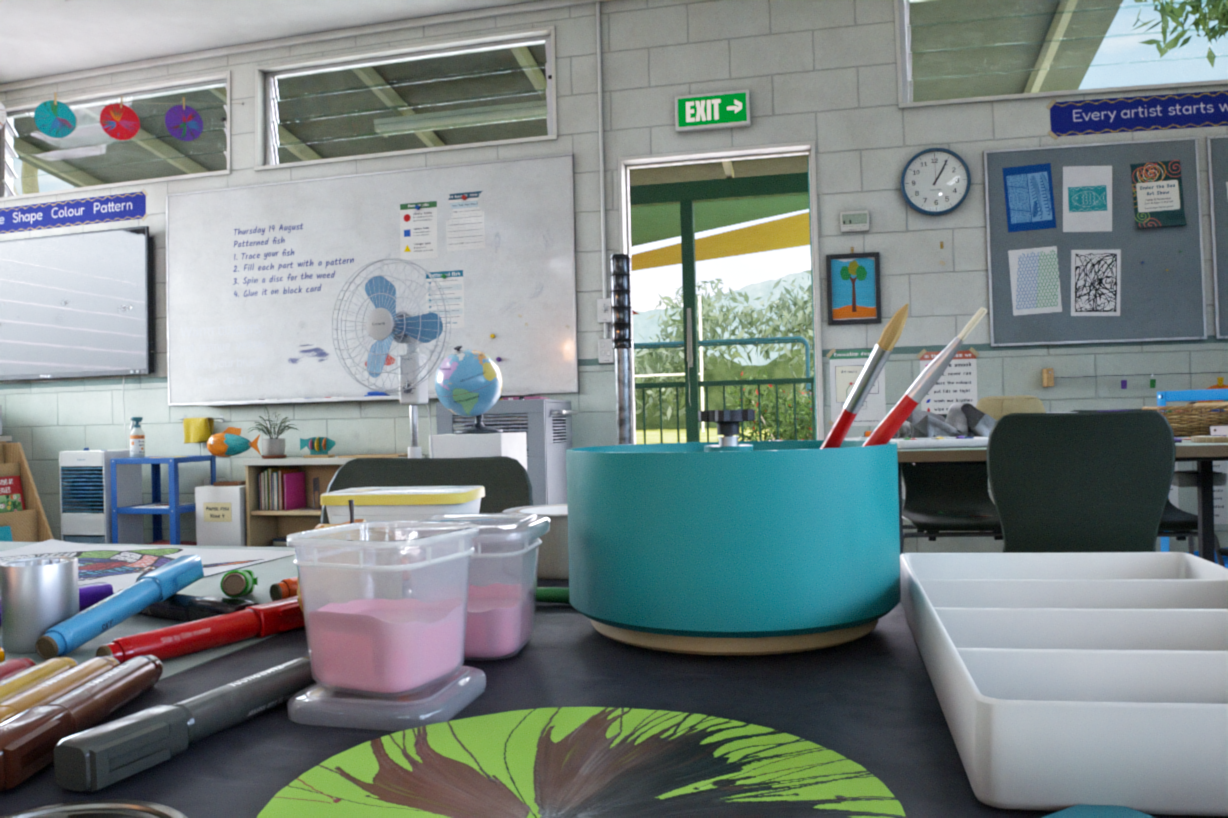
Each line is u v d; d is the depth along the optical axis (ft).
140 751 1.026
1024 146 13.512
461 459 4.177
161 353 16.861
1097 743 0.858
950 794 0.929
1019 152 13.488
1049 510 5.705
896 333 1.359
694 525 1.448
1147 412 5.399
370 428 15.881
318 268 16.080
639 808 0.896
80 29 15.447
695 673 1.415
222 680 1.421
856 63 14.070
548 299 15.123
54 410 17.419
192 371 16.655
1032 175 13.443
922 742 1.083
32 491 13.224
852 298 14.045
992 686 1.110
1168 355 13.051
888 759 1.033
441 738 1.096
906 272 13.893
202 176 16.623
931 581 1.595
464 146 15.449
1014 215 13.500
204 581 2.357
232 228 16.483
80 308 16.996
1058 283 13.358
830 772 0.970
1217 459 6.092
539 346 15.154
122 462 15.481
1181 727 0.841
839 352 14.110
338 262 15.992
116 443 17.081
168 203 16.801
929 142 13.822
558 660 1.513
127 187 17.064
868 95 14.028
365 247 15.876
